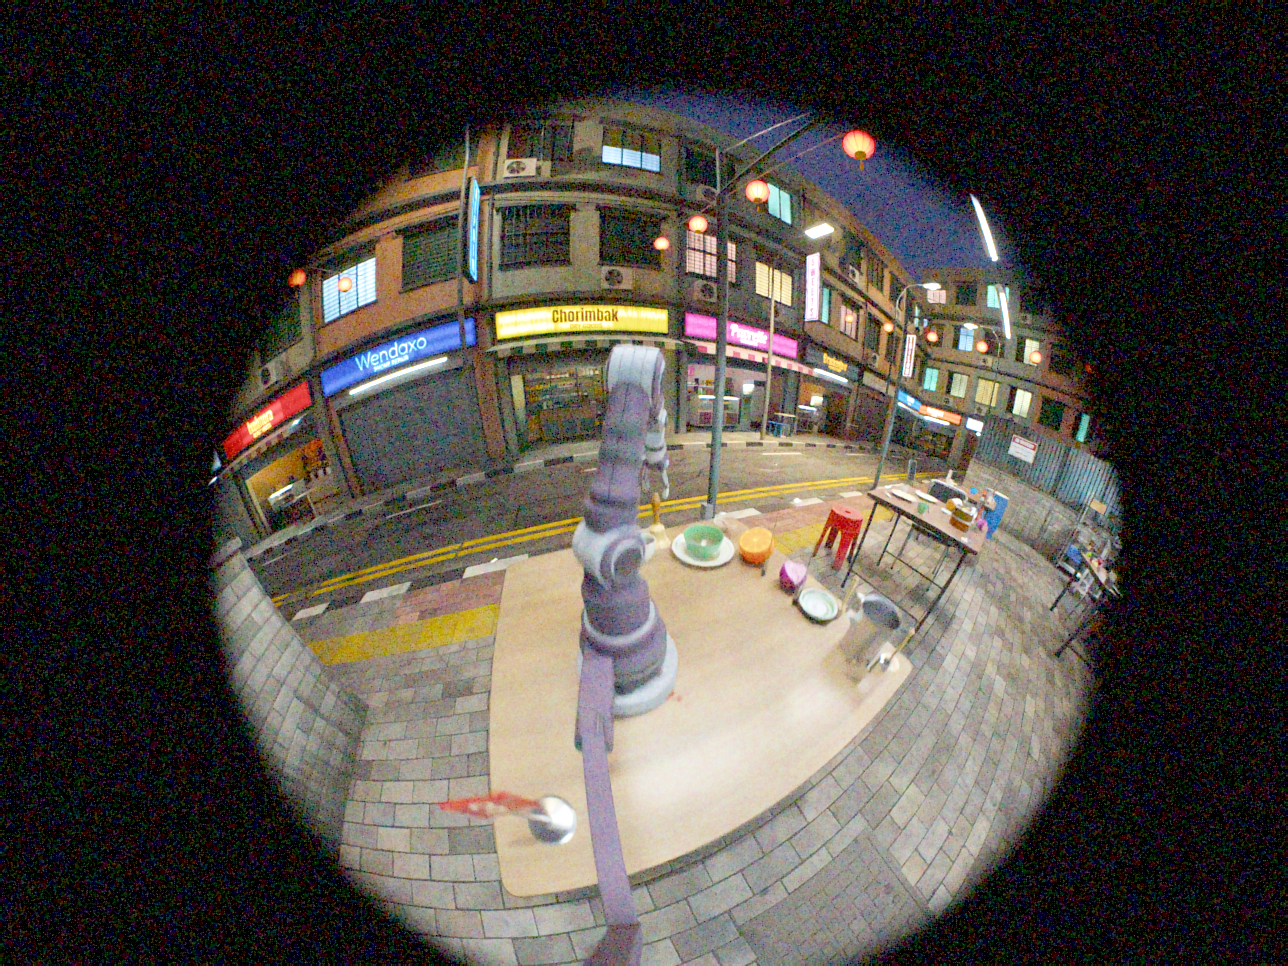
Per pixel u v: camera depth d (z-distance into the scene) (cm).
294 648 40.3
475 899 28.0
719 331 144.7
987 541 231.4
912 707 85.5
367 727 65.9
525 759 27.9
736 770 28.0
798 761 27.8
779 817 61.3
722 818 22.6
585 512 25.4
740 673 41.8
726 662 43.9
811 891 35.7
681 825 22.1
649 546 67.4
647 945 26.1
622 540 25.5
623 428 22.7
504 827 19.1
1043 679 58.1
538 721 33.3
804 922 26.8
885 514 289.5
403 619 132.1
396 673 97.5
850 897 29.4
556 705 36.0
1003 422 227.6
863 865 37.6
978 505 93.9
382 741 64.2
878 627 35.3
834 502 313.5
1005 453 242.1
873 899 25.4
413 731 74.5
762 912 33.2
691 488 336.9
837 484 386.5
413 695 90.1
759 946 22.9
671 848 19.6
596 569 25.2
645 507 284.8
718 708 36.5
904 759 66.4
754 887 41.2
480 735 83.2
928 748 65.9
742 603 56.6
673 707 36.9
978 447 296.0
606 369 21.5
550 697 37.1
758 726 33.3
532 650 44.9
